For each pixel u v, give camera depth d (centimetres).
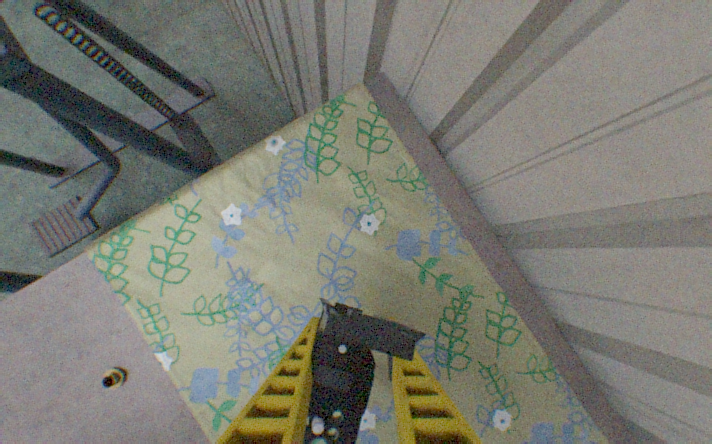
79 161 107.8
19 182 106.9
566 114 18.5
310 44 53.2
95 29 64.8
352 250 28.9
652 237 18.9
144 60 80.7
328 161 29.4
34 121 108.9
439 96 28.8
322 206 29.0
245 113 114.9
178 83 98.3
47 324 26.4
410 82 31.8
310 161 29.3
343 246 28.8
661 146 15.0
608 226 22.6
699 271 16.9
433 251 29.5
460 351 28.9
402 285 29.0
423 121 34.1
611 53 14.6
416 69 29.5
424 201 29.8
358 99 29.8
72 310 26.7
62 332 26.5
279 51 77.8
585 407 29.5
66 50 111.7
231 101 114.9
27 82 35.3
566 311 30.9
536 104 19.9
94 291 26.9
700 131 13.4
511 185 27.0
